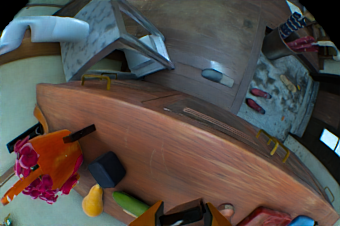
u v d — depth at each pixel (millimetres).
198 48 700
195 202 115
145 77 934
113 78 617
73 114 206
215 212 88
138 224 70
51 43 243
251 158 144
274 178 143
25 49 131
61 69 408
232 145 147
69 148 208
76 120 211
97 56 295
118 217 357
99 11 181
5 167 240
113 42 249
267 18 300
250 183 161
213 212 89
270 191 155
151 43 582
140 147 192
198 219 86
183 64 800
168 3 510
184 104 346
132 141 191
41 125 266
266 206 170
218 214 84
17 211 190
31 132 229
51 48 263
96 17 196
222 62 701
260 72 732
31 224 201
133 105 163
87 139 224
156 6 546
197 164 175
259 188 160
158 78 911
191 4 477
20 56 129
